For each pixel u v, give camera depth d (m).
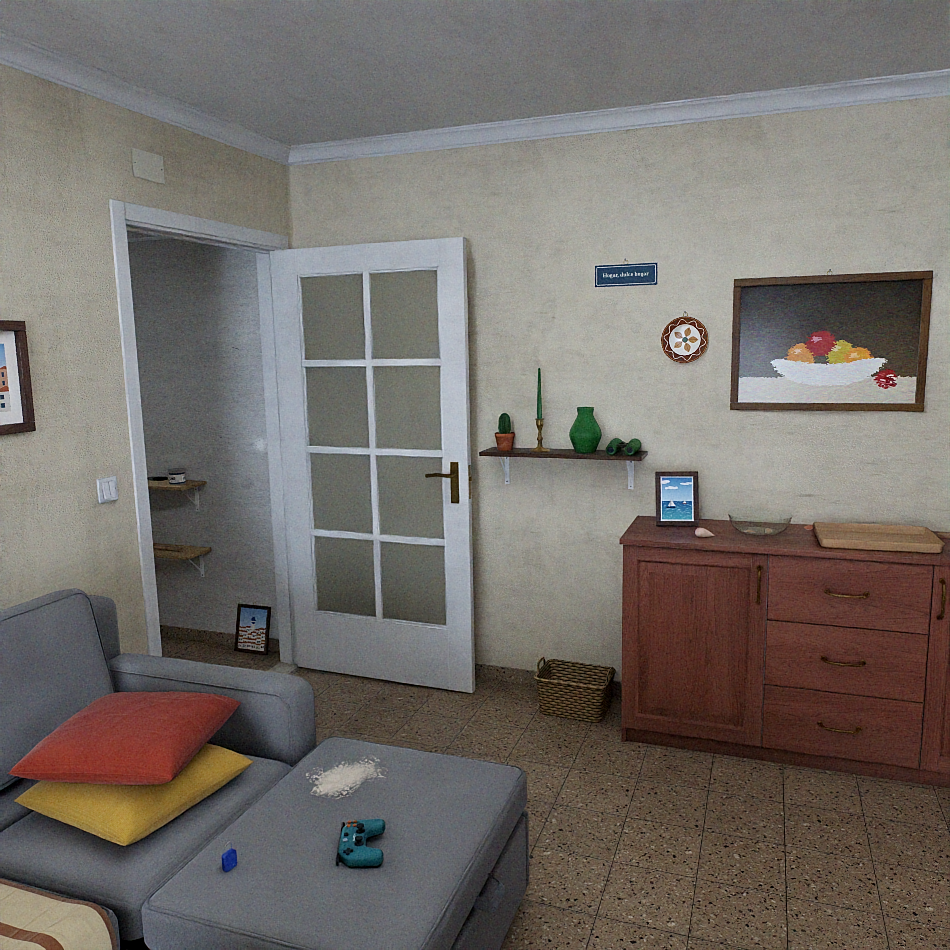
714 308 3.250
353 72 2.726
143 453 2.969
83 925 1.603
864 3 2.241
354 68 2.687
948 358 2.999
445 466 3.546
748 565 2.929
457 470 3.522
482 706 3.556
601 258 3.371
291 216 3.826
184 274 4.082
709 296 3.249
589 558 3.588
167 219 3.043
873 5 2.256
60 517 2.641
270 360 3.839
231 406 4.108
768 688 2.973
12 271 2.443
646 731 3.192
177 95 2.937
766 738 3.003
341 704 3.602
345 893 1.690
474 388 3.649
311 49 2.508
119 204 2.818
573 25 2.358
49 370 2.581
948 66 2.779
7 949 1.532
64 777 1.883
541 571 3.675
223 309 4.036
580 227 3.380
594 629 3.631
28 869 1.816
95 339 2.752
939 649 2.756
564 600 3.659
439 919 1.637
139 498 2.958
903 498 3.122
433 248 3.412
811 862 2.456
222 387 4.109
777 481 3.270
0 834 1.943
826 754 2.938
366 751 2.283
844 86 2.929
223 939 1.617
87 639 2.369
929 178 2.932
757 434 3.268
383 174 3.640
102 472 2.802
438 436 3.555
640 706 3.158
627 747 3.173
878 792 2.826
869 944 2.120
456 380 3.465
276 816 1.974
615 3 2.210
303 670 3.990
